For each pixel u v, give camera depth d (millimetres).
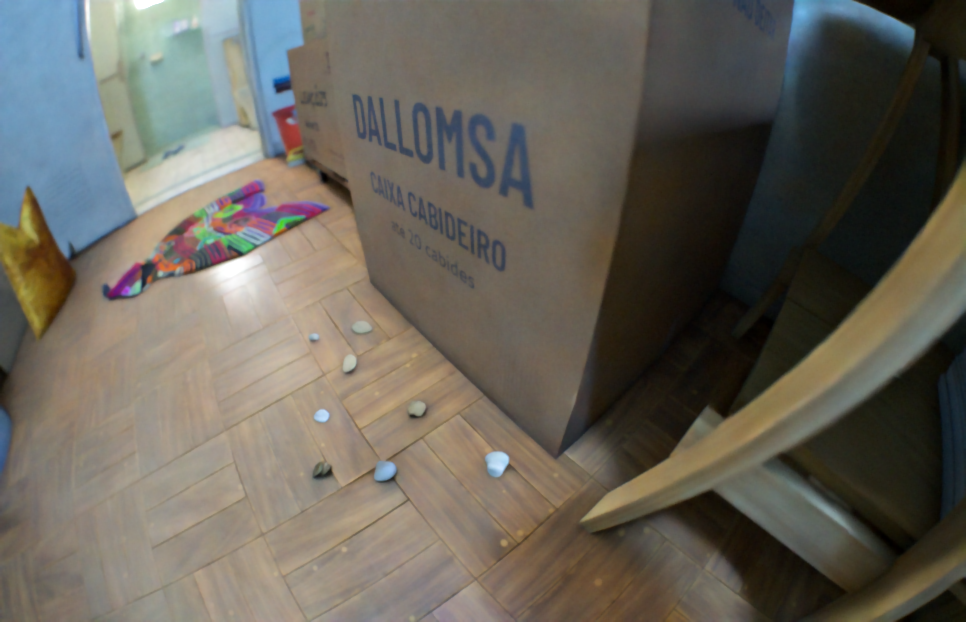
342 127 566
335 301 763
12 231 485
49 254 697
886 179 384
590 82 214
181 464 447
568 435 468
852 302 354
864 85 339
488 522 430
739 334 660
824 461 202
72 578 218
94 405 497
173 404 535
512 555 395
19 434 369
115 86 1731
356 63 434
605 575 368
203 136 2656
